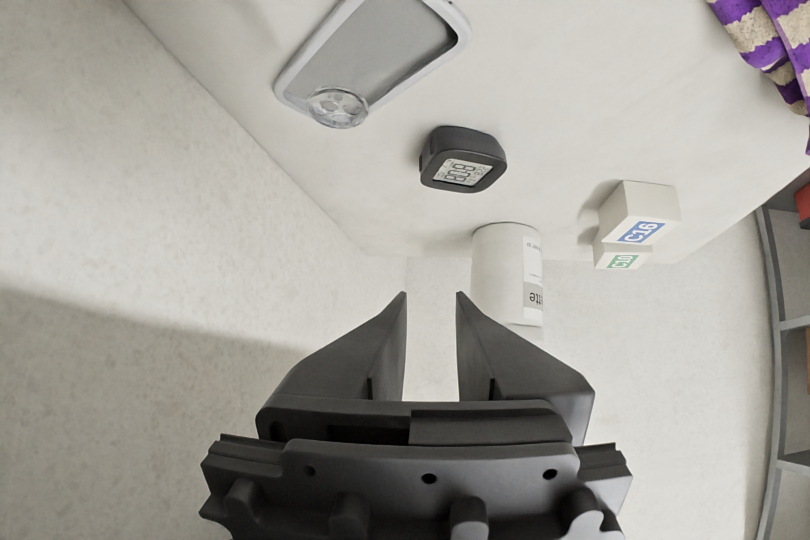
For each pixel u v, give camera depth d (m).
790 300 0.781
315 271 0.520
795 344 0.744
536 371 0.077
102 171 0.189
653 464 0.803
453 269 1.082
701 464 0.759
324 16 0.205
